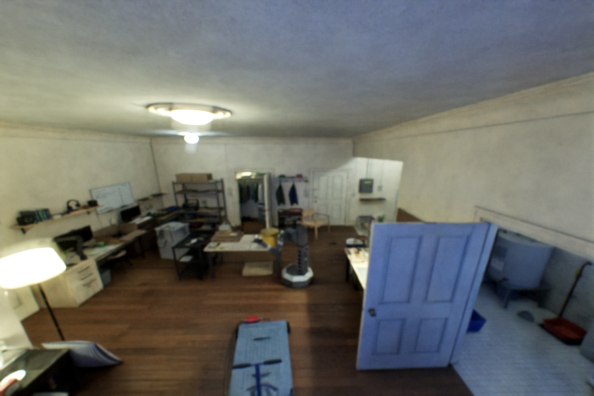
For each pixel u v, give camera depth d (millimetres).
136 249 4288
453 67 908
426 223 1633
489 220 1651
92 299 3091
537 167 1320
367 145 4466
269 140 5383
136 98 1436
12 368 1673
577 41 693
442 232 1657
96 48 739
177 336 2473
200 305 2970
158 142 5376
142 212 5107
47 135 3144
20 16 563
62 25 604
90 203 3701
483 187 1702
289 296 3153
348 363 2157
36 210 2878
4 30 629
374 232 1637
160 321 2691
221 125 2935
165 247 4180
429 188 2392
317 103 1589
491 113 1582
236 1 507
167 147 5435
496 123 1572
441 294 1846
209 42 698
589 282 2481
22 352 1812
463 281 1804
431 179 2356
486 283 3460
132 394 1883
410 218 2753
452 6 525
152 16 564
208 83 1120
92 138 3839
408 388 1929
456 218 1991
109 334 2500
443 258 1736
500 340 2418
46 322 2676
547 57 811
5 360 1733
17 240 2818
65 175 3408
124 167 4579
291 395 1750
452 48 740
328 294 3197
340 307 2931
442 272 1777
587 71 954
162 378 2015
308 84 1137
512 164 1472
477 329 2516
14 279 1779
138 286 3388
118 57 809
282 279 3427
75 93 1312
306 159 5579
